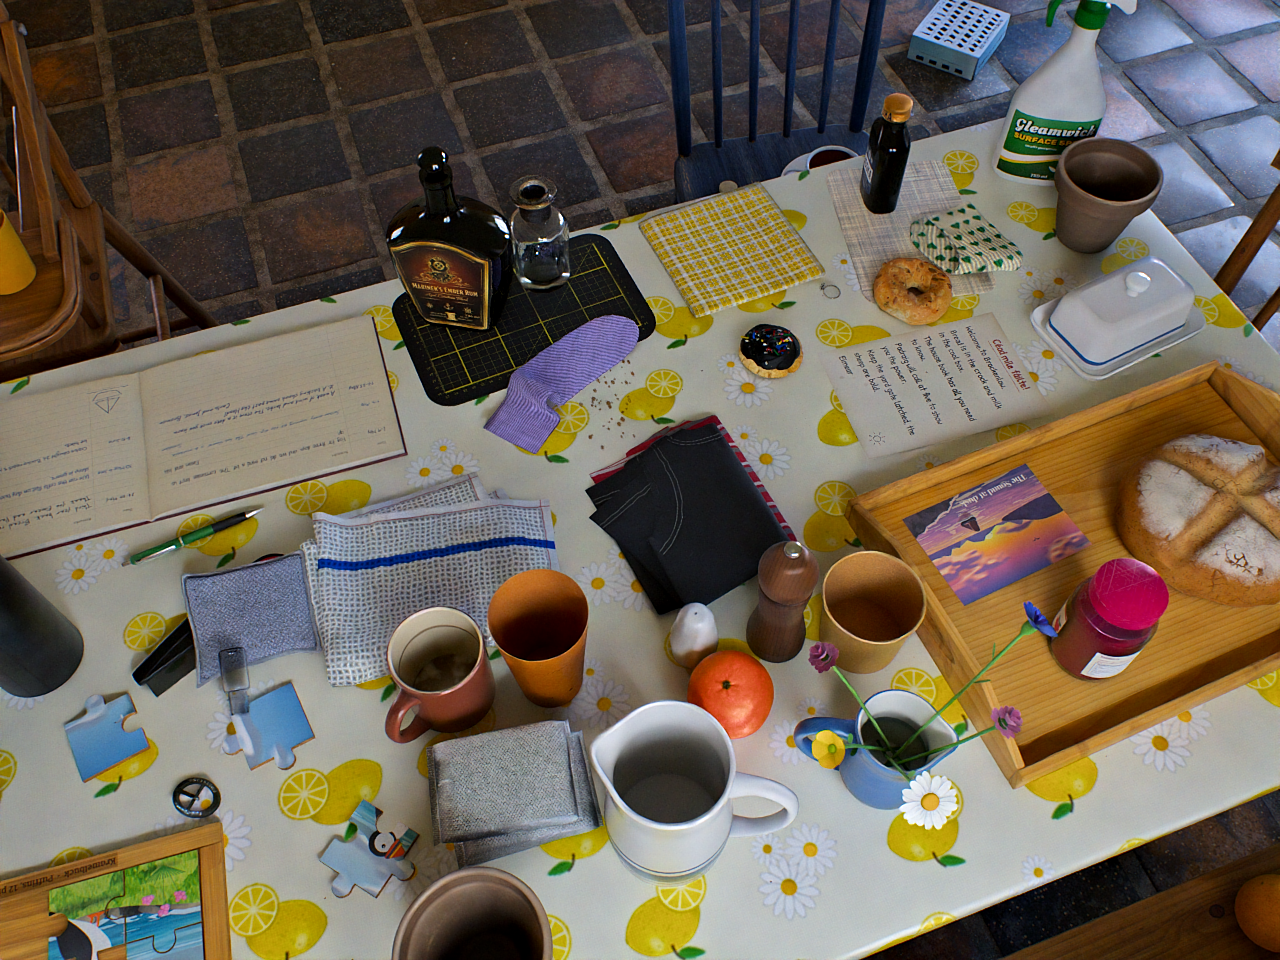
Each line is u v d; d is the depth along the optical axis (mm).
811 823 916
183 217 2419
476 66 2697
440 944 832
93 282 1546
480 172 2488
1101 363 1162
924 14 2785
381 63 2710
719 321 1224
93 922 873
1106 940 1150
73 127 2594
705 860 835
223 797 936
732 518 1061
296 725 965
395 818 923
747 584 1041
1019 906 1595
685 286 1243
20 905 886
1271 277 2268
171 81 2688
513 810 864
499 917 850
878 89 2623
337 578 1019
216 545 1074
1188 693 941
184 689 991
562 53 2720
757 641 978
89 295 1533
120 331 2240
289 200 2447
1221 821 1657
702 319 1226
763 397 1163
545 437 1135
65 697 989
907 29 2751
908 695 861
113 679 998
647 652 1003
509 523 1058
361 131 2569
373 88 2656
